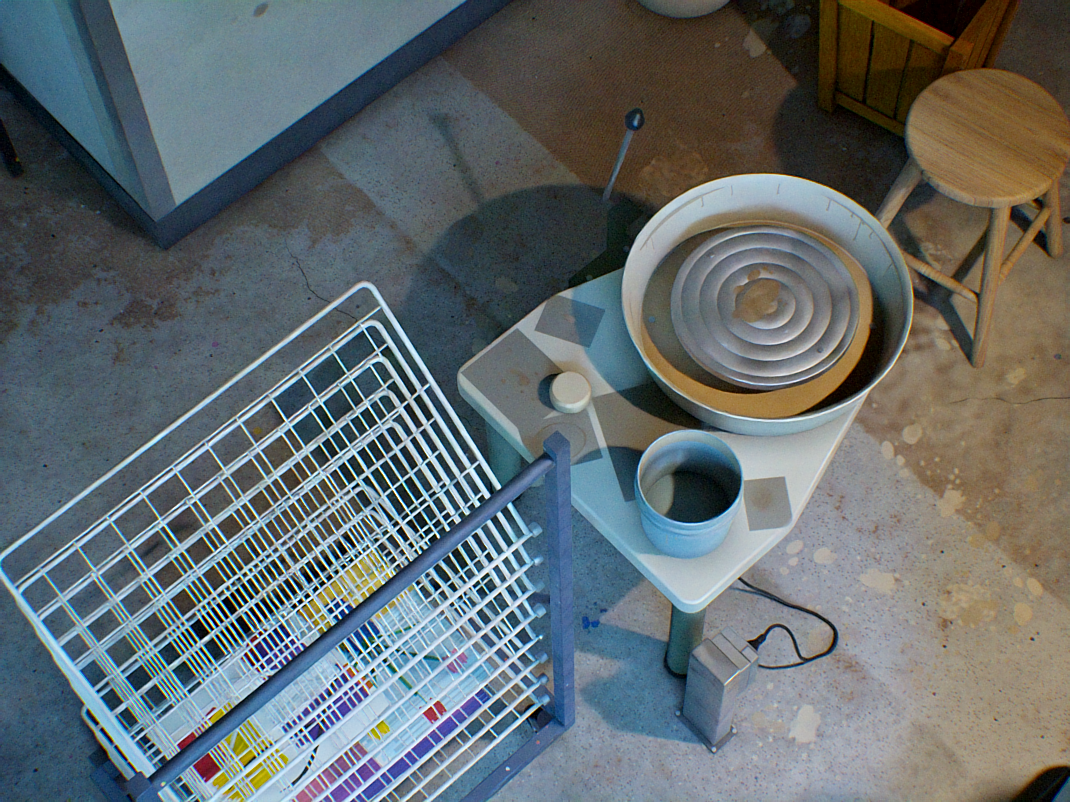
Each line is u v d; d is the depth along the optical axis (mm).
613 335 3286
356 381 3750
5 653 3499
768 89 4061
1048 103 3472
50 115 3947
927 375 3726
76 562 3581
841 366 3236
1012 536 3562
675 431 3026
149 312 3835
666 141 4003
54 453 3690
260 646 3071
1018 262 3843
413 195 3954
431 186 3963
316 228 3921
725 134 4008
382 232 3913
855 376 3226
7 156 3930
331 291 3849
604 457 3176
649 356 3254
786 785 3349
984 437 3660
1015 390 3706
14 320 3834
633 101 4054
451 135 4023
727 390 3219
